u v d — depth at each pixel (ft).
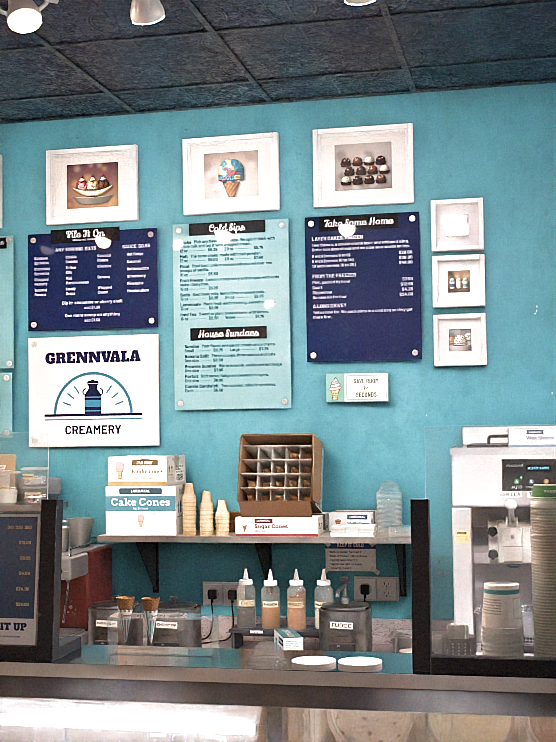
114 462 15.829
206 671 9.059
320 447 15.511
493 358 15.653
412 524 8.907
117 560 16.661
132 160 16.764
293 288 16.277
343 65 14.808
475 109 15.841
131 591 16.597
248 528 15.302
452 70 15.109
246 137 16.416
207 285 16.458
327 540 15.037
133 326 16.666
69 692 9.268
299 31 13.512
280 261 16.247
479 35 13.730
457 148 15.872
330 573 16.002
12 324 17.064
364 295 15.976
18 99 16.053
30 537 9.607
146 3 10.381
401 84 15.706
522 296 15.606
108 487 15.752
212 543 16.374
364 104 16.170
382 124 16.105
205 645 15.819
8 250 17.126
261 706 8.912
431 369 15.823
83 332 16.913
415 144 15.996
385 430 15.922
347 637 14.347
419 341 15.790
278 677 8.936
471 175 15.816
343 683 8.829
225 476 16.374
